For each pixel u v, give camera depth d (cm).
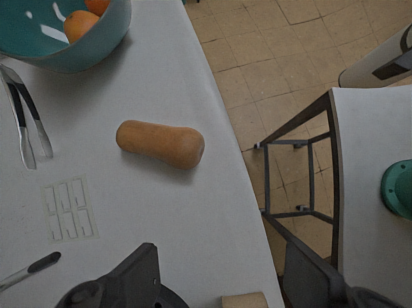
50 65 20.5
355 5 119.2
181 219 26.3
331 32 118.9
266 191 94.3
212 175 26.5
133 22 30.3
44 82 31.0
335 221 31.5
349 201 28.8
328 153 112.1
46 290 27.2
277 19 123.5
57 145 29.3
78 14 22.1
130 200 27.2
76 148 28.8
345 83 107.6
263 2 126.0
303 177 112.5
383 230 27.8
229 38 124.9
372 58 86.1
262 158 115.8
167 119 27.8
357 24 117.7
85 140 28.8
